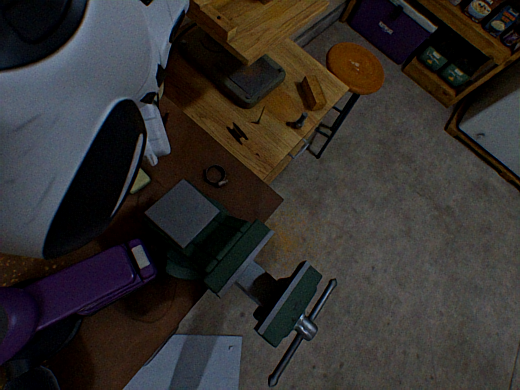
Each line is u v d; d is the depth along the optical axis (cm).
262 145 83.3
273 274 141.4
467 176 203.6
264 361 126.0
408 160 194.4
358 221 165.8
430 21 195.4
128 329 43.4
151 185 52.5
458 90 221.3
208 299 129.5
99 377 40.4
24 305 31.5
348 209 167.1
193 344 120.4
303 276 36.6
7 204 12.1
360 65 127.4
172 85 83.0
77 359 40.5
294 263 146.3
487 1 172.4
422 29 200.7
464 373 147.9
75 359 40.4
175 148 56.5
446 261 171.3
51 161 12.0
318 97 90.3
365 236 163.2
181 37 86.2
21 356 35.0
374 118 201.1
